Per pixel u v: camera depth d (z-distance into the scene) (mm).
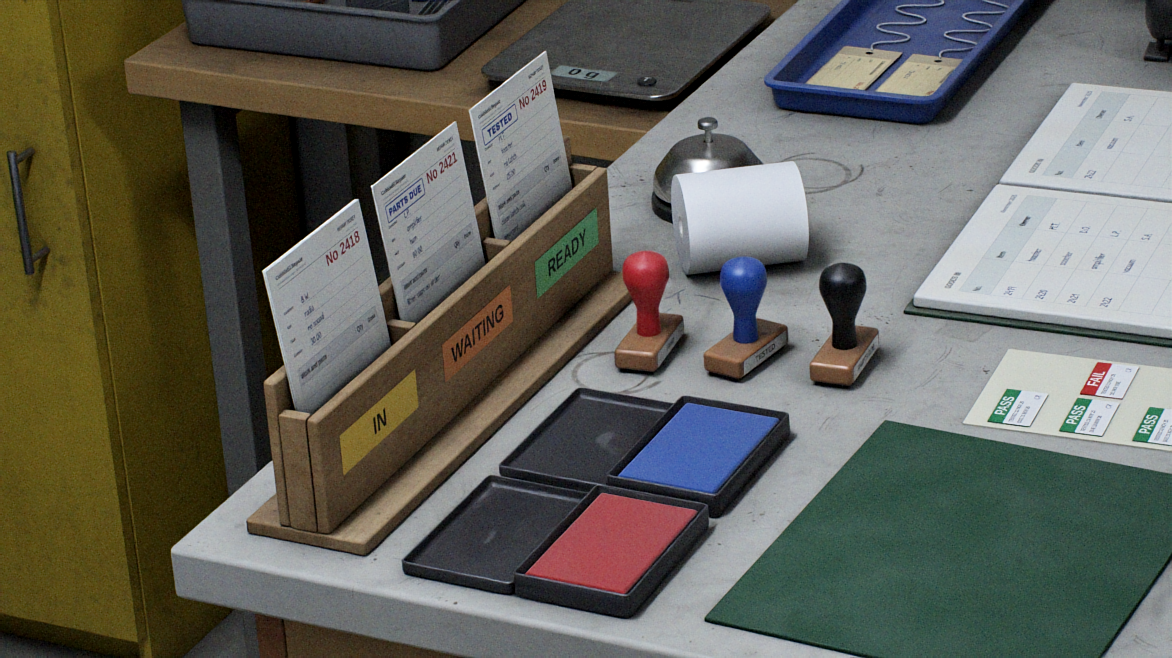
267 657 1916
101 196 3297
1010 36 2533
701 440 1936
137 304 3387
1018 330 2075
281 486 1866
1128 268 2119
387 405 1906
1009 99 2419
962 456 1923
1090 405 1973
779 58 2520
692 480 1892
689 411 1970
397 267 1946
